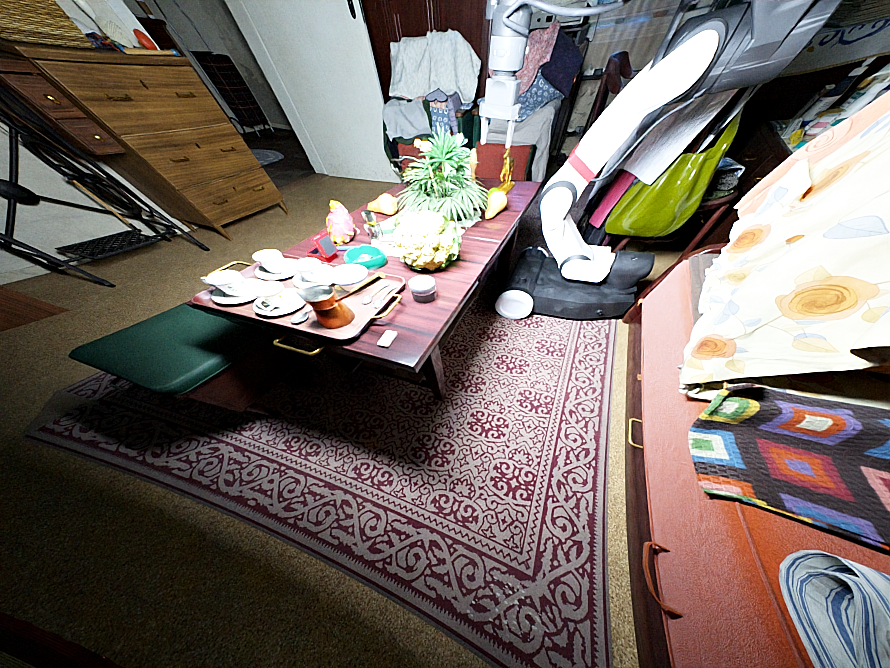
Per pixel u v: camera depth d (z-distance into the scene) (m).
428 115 2.146
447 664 0.621
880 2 1.249
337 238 0.736
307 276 0.592
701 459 0.507
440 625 0.648
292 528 0.775
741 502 0.457
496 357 1.176
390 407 1.020
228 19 3.430
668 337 0.813
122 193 1.527
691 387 0.572
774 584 0.399
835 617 0.368
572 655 0.622
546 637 0.635
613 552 0.726
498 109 0.712
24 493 0.892
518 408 1.002
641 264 1.086
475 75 2.184
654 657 0.571
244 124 3.752
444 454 0.894
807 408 0.490
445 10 2.345
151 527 0.807
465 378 1.103
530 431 0.940
